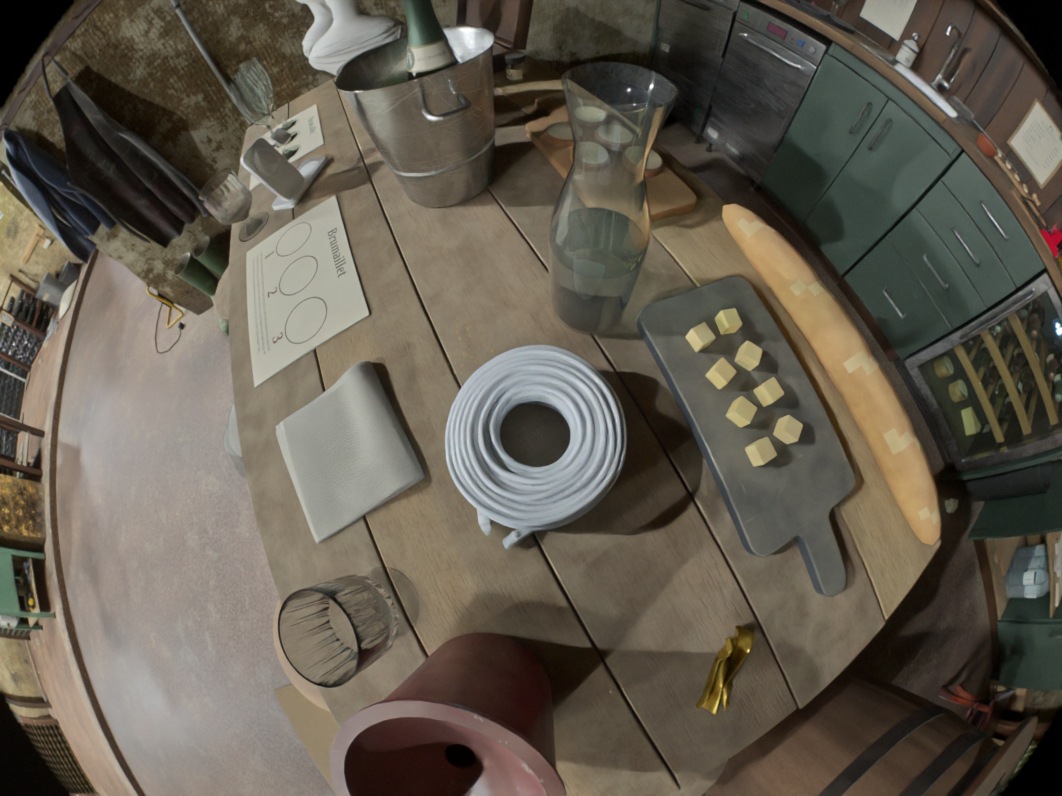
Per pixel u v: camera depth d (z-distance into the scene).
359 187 0.492
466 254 0.425
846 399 0.330
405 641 0.292
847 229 1.009
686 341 0.353
